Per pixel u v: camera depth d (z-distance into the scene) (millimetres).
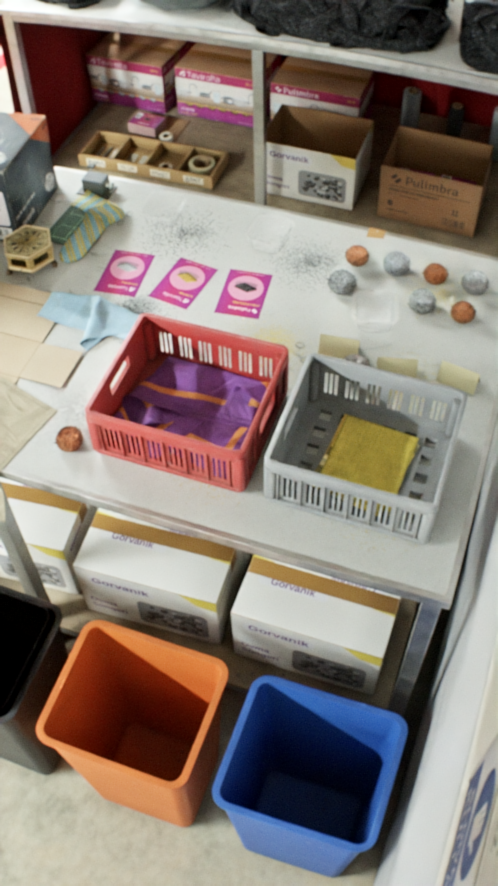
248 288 2196
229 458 1743
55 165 3835
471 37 2802
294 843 1987
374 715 1969
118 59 3907
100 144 3909
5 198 2199
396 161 3682
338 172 3476
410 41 2842
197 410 1950
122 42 4004
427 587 1708
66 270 2252
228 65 3847
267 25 2953
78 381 2029
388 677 2433
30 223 2347
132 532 2428
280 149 3481
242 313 2145
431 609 1755
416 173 3354
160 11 3092
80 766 2085
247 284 2205
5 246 2212
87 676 2147
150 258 2269
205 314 2146
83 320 2131
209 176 3655
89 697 2189
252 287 2198
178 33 3053
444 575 1722
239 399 1969
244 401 1964
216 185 3714
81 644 2073
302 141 3764
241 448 1735
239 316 2139
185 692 2227
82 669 2107
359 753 2158
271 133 3615
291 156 3491
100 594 2464
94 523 2446
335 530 1787
